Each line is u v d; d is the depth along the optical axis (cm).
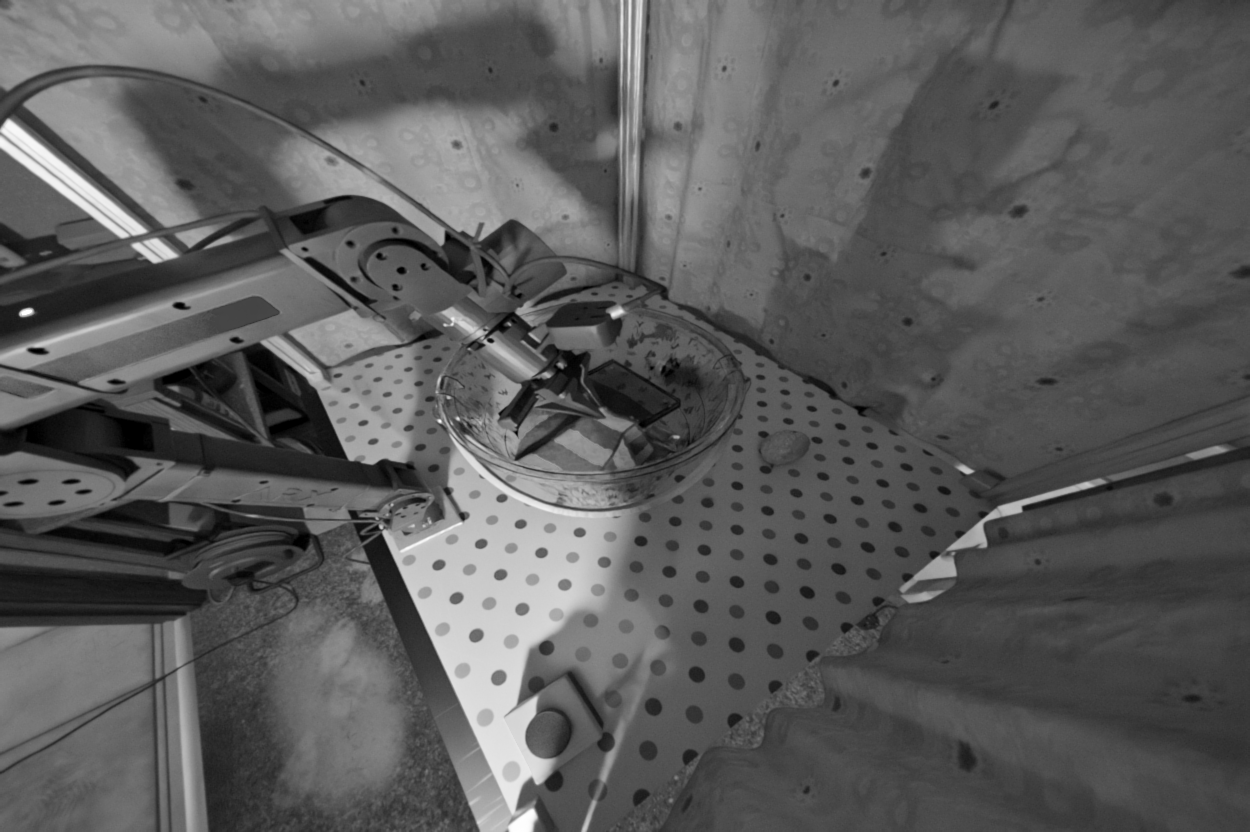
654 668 42.9
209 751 91.6
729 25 48.2
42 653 105.7
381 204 23.2
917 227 45.7
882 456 61.2
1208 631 20.8
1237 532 26.6
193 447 27.9
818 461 60.7
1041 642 27.8
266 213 21.2
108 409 25.0
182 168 47.2
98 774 89.2
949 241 44.9
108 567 98.0
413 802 85.3
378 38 46.4
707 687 41.7
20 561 83.4
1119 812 16.6
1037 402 48.0
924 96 39.1
